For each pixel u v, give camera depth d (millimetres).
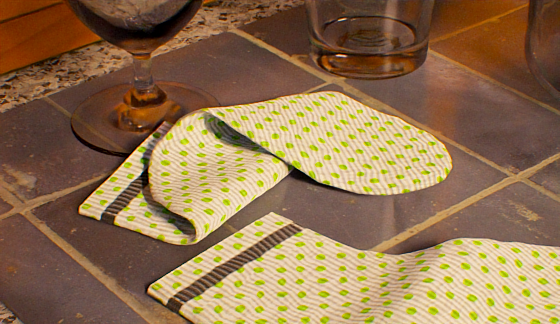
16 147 508
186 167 480
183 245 448
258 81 554
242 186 462
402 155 493
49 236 454
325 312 409
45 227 459
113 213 461
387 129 509
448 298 402
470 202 469
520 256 428
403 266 425
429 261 420
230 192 457
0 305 423
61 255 444
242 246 442
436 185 479
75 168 494
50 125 523
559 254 434
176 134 489
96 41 591
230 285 422
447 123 520
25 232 456
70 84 560
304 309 411
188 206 447
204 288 421
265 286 422
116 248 447
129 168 486
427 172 482
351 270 429
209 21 614
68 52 585
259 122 488
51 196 477
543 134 511
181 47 584
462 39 587
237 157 486
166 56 576
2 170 493
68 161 498
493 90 544
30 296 423
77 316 414
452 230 453
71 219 463
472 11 614
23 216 465
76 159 500
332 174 477
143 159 489
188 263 434
